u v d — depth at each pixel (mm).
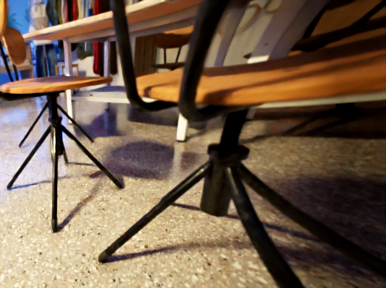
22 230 788
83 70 3926
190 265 613
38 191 1015
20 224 819
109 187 992
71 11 3142
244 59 3385
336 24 3023
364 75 252
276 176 986
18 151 1512
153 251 657
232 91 284
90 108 2593
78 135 1712
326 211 817
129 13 1023
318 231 518
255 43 3302
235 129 445
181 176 1025
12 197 990
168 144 1383
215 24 236
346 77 254
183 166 1109
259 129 1475
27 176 1161
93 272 611
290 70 337
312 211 813
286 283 409
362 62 295
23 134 1874
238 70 444
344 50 395
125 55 346
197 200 857
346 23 3005
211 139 1394
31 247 712
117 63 3437
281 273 411
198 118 307
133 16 1120
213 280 581
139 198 898
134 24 1367
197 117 304
